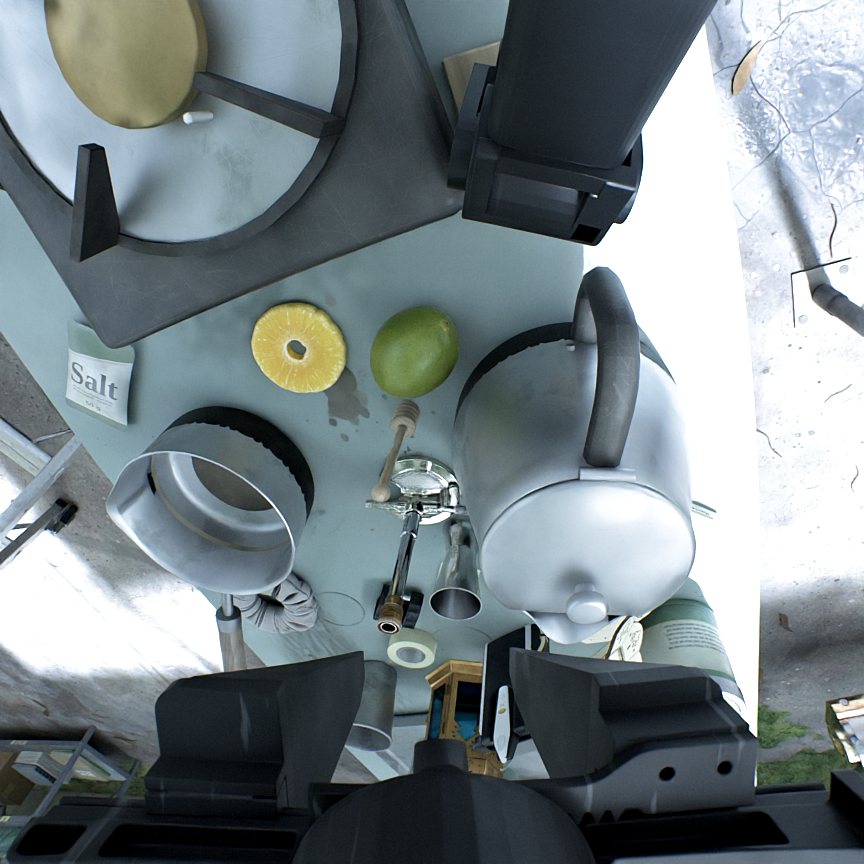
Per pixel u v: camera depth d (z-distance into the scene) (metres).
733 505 0.454
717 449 0.426
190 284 0.325
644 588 0.298
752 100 0.876
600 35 0.128
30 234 0.399
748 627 0.541
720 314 0.366
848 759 1.346
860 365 1.111
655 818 0.096
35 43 0.255
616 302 0.259
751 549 0.480
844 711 1.384
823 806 0.096
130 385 0.469
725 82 0.868
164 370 0.455
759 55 0.837
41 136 0.281
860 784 0.093
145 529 0.468
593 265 0.361
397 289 0.390
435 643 0.608
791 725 1.935
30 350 0.464
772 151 0.915
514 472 0.300
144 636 2.146
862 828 0.089
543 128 0.171
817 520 1.363
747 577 0.500
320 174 0.281
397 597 0.376
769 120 0.888
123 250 0.318
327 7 0.232
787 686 1.793
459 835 0.069
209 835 0.096
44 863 0.087
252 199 0.289
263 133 0.269
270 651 0.676
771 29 0.815
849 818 0.092
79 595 2.058
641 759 0.093
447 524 0.500
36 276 0.420
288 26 0.239
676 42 0.125
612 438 0.260
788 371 1.147
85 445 0.520
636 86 0.143
